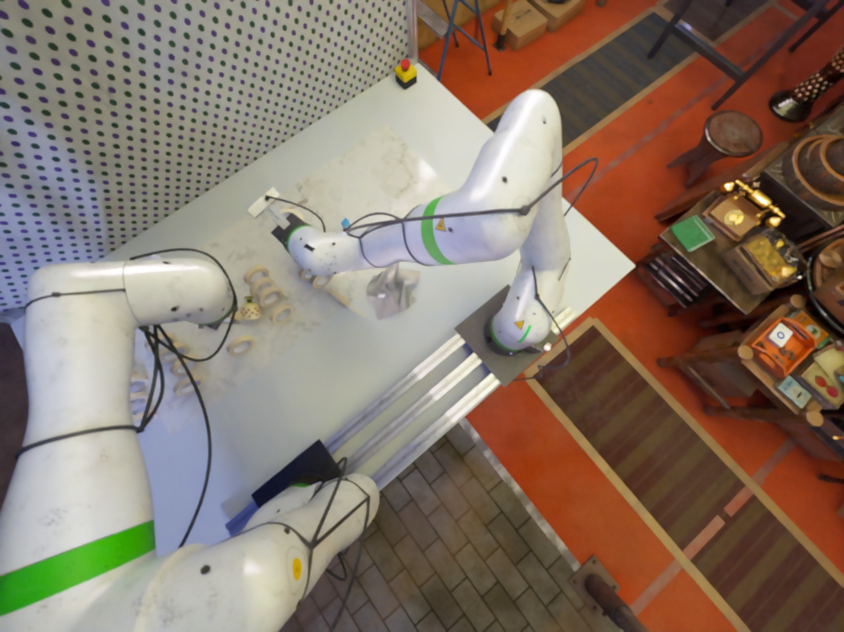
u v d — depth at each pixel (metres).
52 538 0.296
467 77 2.191
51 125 0.777
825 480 1.518
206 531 0.900
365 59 1.182
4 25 0.626
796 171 1.270
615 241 1.871
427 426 0.963
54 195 0.889
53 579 0.286
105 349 0.395
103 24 0.707
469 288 1.071
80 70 0.738
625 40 2.255
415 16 1.150
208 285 0.469
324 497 0.529
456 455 1.591
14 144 0.761
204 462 0.945
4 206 0.837
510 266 1.089
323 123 1.248
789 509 1.514
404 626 1.418
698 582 1.445
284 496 0.702
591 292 1.062
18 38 0.649
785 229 1.401
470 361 0.970
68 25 0.677
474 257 0.467
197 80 0.898
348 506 0.543
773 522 1.501
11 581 0.280
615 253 1.096
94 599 0.292
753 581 1.443
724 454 1.576
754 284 1.319
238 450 0.953
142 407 0.987
